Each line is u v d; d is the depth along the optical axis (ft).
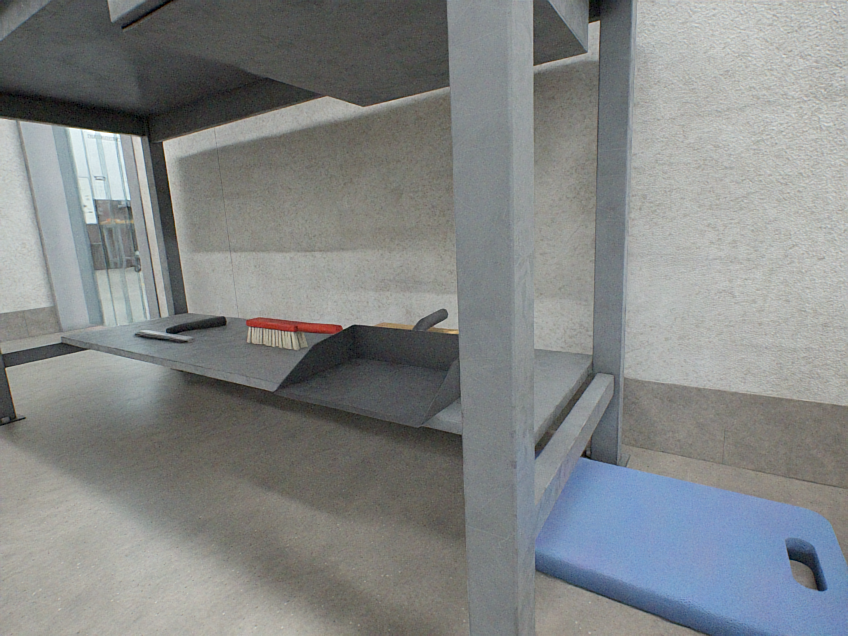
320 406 4.064
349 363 2.943
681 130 2.602
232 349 3.510
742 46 2.389
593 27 2.746
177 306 5.306
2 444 3.600
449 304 3.662
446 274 3.625
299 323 3.393
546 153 3.032
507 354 1.147
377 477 2.844
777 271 2.483
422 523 2.378
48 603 1.967
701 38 2.475
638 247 2.835
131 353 3.607
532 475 1.325
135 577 2.095
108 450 3.403
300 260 4.506
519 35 1.043
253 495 2.714
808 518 2.101
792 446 2.585
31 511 2.662
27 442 3.614
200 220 5.293
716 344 2.704
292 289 4.649
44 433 3.773
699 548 1.946
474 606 1.361
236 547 2.264
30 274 7.883
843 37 2.182
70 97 4.118
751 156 2.453
